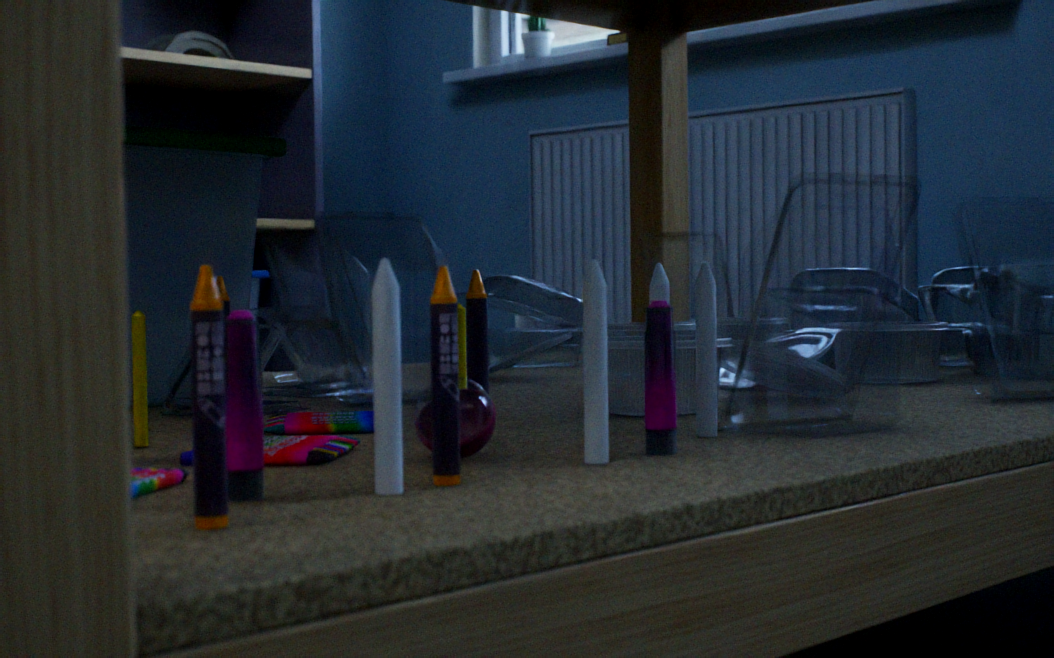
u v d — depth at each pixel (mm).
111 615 463
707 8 2302
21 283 440
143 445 978
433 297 763
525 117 3776
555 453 908
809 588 765
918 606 847
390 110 4145
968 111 2920
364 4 4082
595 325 847
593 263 850
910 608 840
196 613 500
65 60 449
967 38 2916
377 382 735
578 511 673
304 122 3531
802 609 761
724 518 715
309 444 904
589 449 851
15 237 438
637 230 2368
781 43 3222
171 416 1222
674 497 712
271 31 3611
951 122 2946
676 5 2344
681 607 688
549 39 3678
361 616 549
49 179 446
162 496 743
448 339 762
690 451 908
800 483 762
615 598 654
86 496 456
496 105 3848
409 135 4093
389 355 734
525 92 3773
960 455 884
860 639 1357
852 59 3099
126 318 466
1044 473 962
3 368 436
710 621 704
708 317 989
